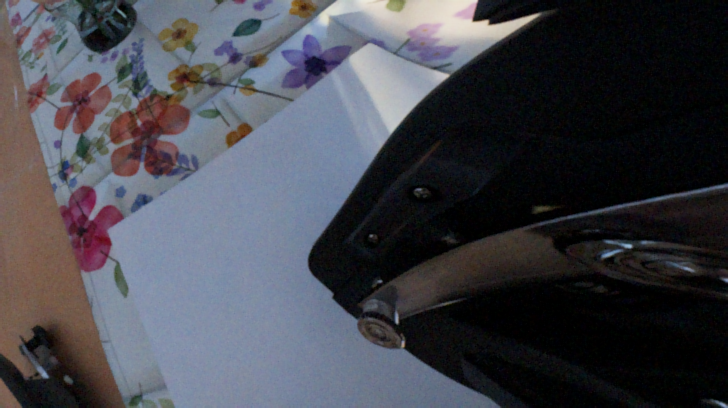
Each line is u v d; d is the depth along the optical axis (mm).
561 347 55
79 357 216
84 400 197
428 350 76
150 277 198
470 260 57
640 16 55
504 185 62
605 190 57
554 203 59
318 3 181
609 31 57
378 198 77
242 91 206
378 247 67
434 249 63
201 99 226
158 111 249
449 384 96
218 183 191
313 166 154
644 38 55
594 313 52
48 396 171
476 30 126
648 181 55
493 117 63
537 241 53
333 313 121
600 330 55
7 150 380
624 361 51
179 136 228
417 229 61
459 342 72
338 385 110
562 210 52
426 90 124
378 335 62
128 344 194
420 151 69
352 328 114
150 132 247
